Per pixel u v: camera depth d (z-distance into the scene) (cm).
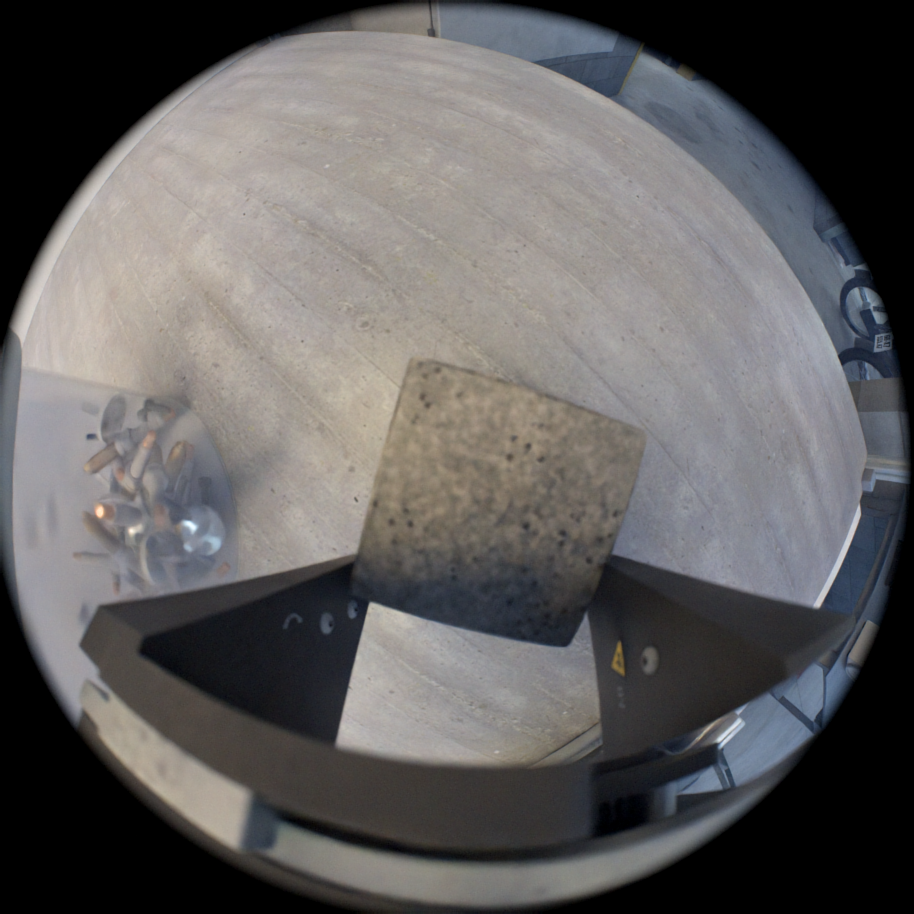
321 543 16.2
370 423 15.8
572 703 16.5
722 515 15.5
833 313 92.0
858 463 14.5
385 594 8.9
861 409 39.0
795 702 111.7
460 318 15.3
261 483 16.1
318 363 15.6
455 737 16.9
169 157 14.5
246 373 15.8
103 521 11.4
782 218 89.2
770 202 88.8
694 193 13.9
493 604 8.9
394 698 16.8
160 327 15.7
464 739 16.9
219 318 15.6
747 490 15.3
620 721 5.6
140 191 14.8
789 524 15.3
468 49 13.0
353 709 17.0
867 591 28.6
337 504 16.1
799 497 15.1
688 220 14.2
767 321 14.4
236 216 15.1
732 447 15.2
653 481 15.5
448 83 13.8
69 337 16.1
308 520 16.2
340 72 13.6
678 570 15.8
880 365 46.6
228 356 15.7
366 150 14.6
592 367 15.3
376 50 13.2
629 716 5.2
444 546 8.8
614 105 13.3
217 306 15.6
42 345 16.4
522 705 16.6
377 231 15.1
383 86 13.9
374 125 14.4
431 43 13.0
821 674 109.4
